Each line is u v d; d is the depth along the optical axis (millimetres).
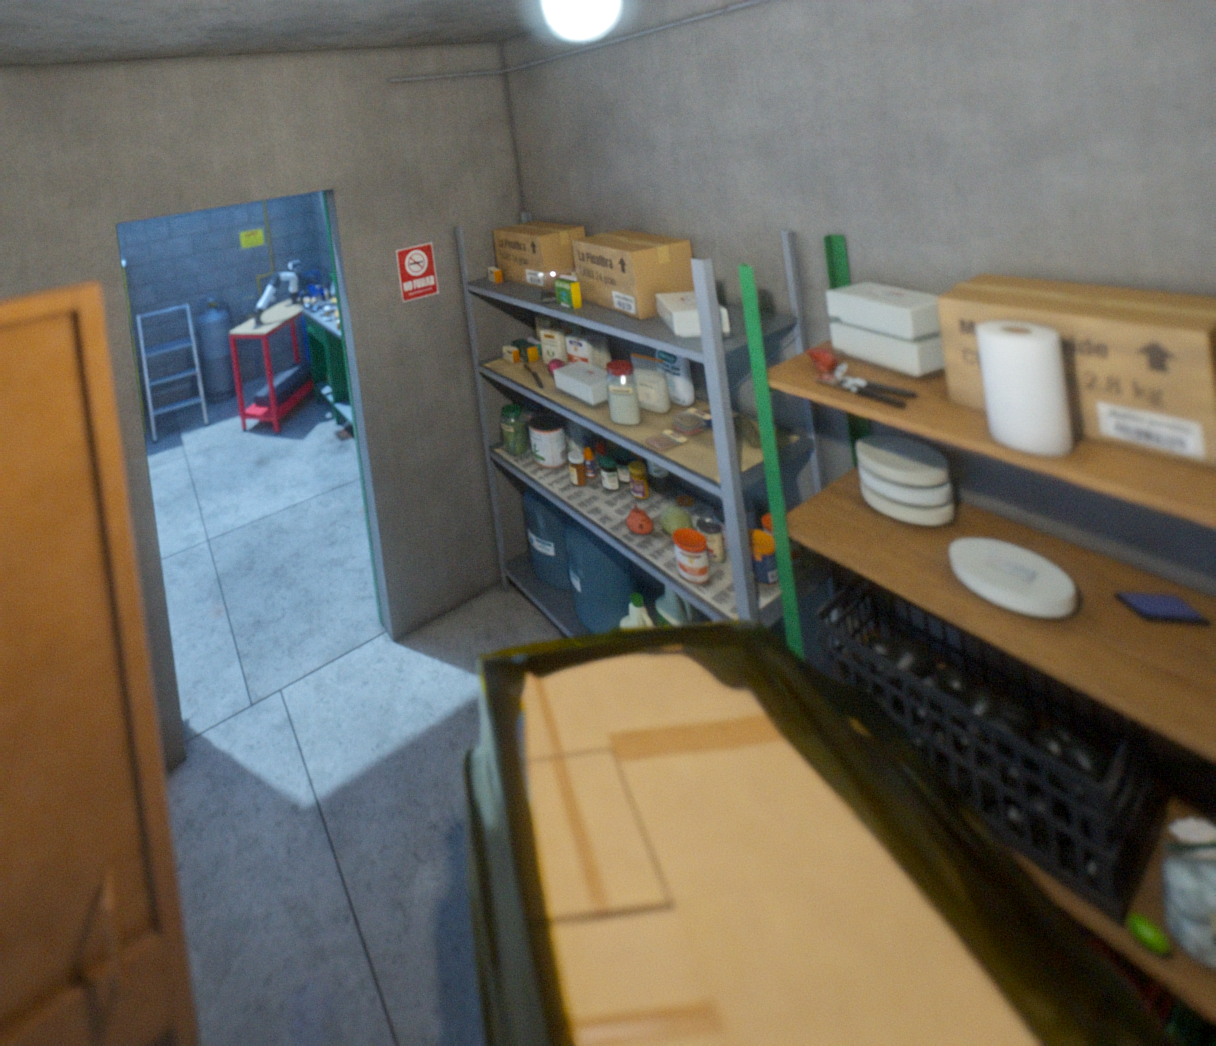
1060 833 1132
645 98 2254
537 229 2651
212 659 2607
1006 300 1219
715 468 1751
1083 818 1134
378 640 2591
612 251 2084
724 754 994
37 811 831
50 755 842
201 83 2341
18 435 846
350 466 4041
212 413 5210
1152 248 1188
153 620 2156
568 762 1008
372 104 2670
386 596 2575
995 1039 667
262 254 6000
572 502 2307
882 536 1433
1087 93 1242
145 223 5530
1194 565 1189
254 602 2911
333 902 1708
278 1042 1452
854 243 1671
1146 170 1183
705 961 757
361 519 3450
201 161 2324
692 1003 719
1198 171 1127
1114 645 1097
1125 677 1039
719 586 1817
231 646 2664
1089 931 1380
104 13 1563
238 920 1696
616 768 989
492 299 2900
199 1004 1536
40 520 852
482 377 2848
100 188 2160
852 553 1392
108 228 2164
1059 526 1360
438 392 2736
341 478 3908
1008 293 1254
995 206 1393
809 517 1528
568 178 2688
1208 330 986
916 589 1272
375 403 2593
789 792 928
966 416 1225
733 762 980
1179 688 1010
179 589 3071
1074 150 1268
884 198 1592
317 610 2807
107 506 875
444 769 2028
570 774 989
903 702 1392
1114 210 1228
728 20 1923
